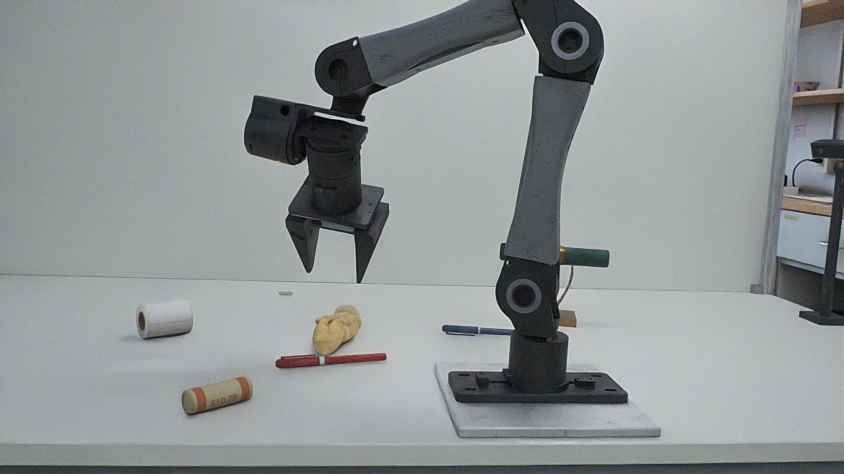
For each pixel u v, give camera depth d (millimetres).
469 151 1369
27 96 1269
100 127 1290
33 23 1254
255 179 1332
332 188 813
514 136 1375
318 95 1325
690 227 1438
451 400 744
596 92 1381
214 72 1299
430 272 1392
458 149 1366
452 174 1371
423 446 659
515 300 739
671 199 1426
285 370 846
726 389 850
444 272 1395
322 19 1307
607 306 1276
